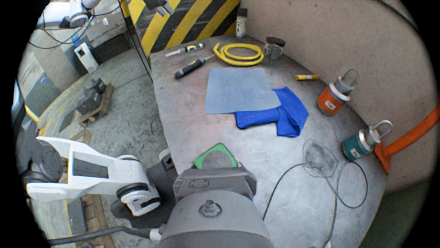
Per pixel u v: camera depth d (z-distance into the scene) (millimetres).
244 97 353
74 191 137
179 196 105
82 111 1118
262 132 300
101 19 1638
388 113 228
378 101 260
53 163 110
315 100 373
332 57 381
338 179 216
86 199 585
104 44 2216
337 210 177
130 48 2898
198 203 74
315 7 311
